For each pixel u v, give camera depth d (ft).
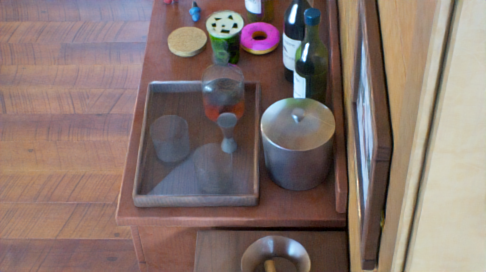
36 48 11.401
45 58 11.256
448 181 2.453
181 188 5.907
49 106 10.629
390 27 3.341
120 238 9.197
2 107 10.640
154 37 7.069
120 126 10.357
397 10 3.162
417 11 2.318
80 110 10.565
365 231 3.641
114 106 10.597
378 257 3.796
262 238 5.555
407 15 2.868
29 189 9.707
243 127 6.294
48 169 9.908
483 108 2.220
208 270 5.573
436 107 2.256
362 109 4.153
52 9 11.968
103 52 11.306
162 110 6.439
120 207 5.839
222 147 6.130
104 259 9.014
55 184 9.748
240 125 6.309
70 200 9.579
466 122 2.262
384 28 3.551
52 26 11.709
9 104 10.673
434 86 2.218
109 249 9.102
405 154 2.551
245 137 6.224
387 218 3.012
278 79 6.678
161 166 6.052
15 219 9.415
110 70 11.058
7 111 10.588
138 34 11.542
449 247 2.706
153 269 6.341
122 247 9.115
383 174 3.333
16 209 9.511
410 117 2.447
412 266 2.795
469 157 2.370
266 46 6.805
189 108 6.446
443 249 2.716
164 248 6.126
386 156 3.250
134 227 5.982
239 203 5.783
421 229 2.636
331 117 5.718
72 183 9.751
